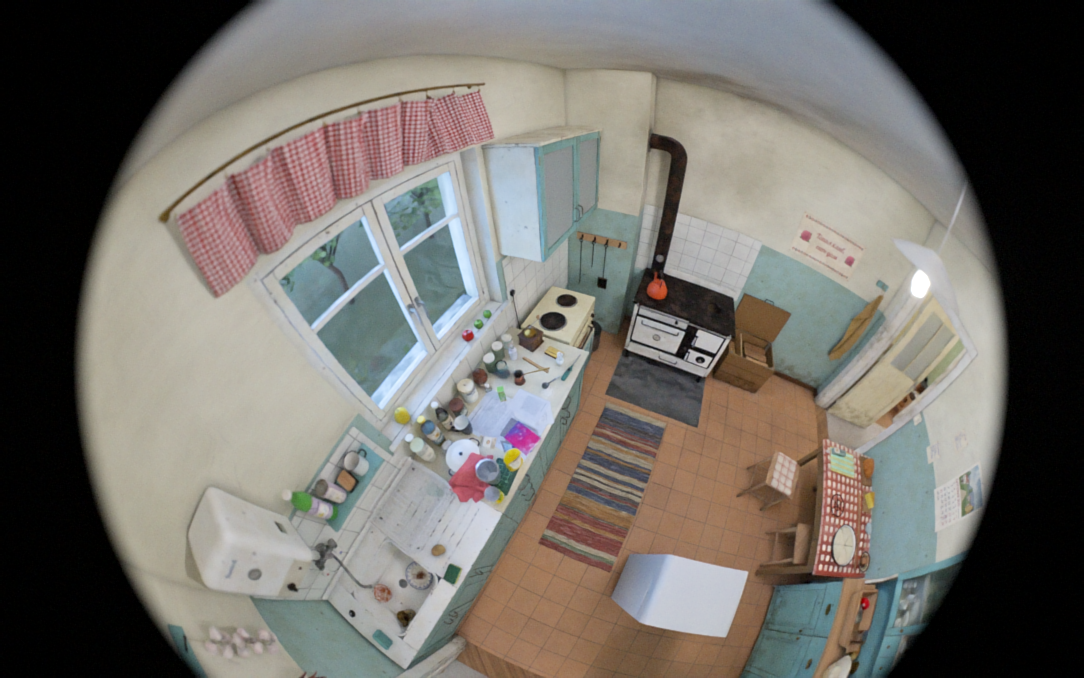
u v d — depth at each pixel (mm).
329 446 884
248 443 539
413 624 861
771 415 2311
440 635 1075
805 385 2421
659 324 2293
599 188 1924
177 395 289
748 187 1507
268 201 363
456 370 1532
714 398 2510
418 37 347
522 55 787
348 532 1032
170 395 266
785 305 2013
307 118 374
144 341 172
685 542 1735
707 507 1882
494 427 1538
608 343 3019
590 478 2150
